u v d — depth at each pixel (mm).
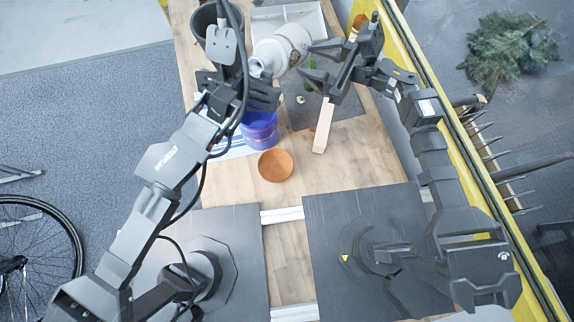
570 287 1514
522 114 1877
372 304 733
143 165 345
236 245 784
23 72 1994
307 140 944
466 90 1942
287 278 797
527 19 2049
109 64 2019
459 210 378
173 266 634
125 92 1938
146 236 345
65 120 1864
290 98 997
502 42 1973
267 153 887
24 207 1665
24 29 2131
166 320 673
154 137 1821
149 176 345
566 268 1547
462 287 342
